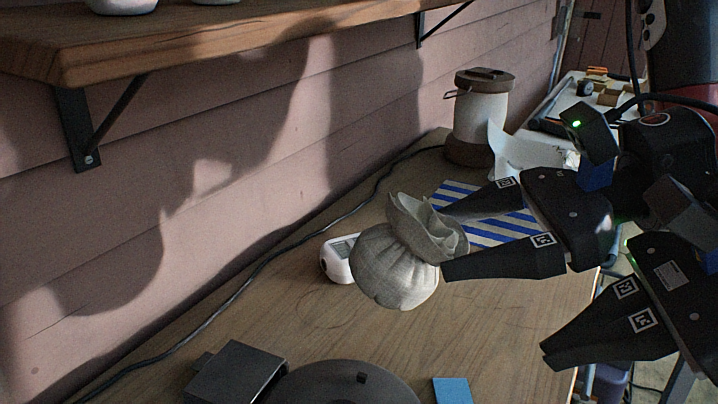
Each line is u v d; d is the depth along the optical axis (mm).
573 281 642
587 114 399
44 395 459
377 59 874
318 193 788
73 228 434
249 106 608
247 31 328
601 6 2505
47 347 441
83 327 469
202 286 614
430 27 1024
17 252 397
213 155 566
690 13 526
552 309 590
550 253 388
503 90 900
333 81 761
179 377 483
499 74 941
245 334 539
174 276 556
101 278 479
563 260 391
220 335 536
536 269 396
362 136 889
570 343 403
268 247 718
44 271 417
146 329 549
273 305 583
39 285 415
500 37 1541
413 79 1016
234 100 565
